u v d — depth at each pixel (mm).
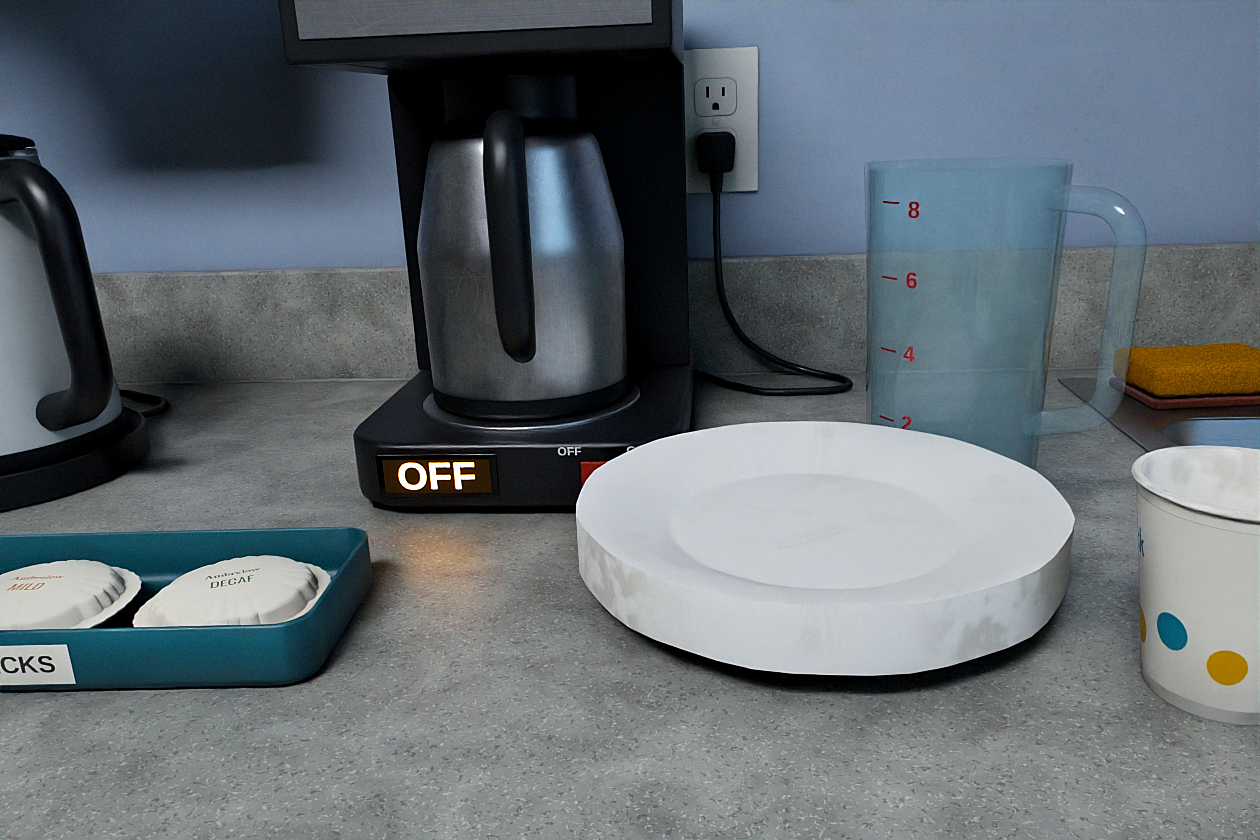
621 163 666
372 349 875
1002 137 804
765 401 773
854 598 370
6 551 497
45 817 336
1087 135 798
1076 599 451
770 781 338
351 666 420
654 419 585
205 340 886
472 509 583
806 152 820
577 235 559
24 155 620
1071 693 381
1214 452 387
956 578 393
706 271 829
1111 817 315
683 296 690
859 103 805
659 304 693
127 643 399
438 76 660
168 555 495
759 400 776
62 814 337
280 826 326
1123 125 794
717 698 386
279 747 368
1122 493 568
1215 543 337
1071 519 426
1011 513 453
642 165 666
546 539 538
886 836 311
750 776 341
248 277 865
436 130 670
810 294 828
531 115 552
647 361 707
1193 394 703
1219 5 763
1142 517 366
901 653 366
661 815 324
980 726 363
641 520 470
